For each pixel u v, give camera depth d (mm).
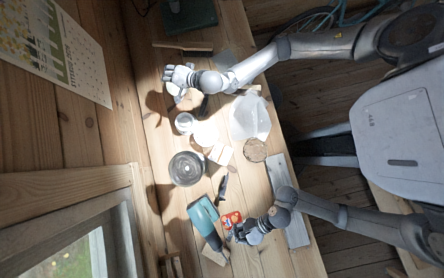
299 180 1661
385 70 1825
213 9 904
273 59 649
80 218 365
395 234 481
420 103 379
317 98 1782
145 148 811
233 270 750
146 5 941
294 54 644
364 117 512
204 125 785
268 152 825
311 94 1788
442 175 358
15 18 340
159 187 801
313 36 571
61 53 425
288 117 1752
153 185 796
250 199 793
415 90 386
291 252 749
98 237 486
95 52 576
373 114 481
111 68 665
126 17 930
